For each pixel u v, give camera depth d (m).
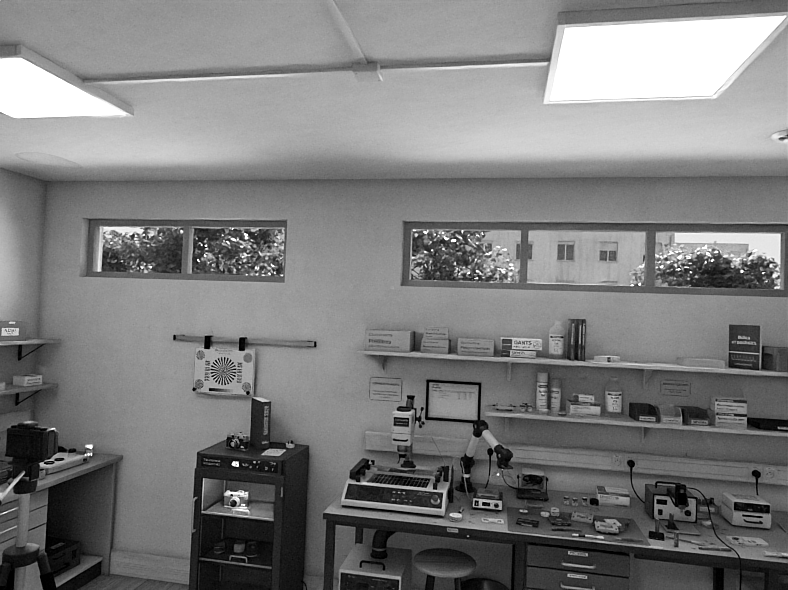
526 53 1.838
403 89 2.172
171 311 3.855
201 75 2.098
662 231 3.363
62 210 4.046
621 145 2.758
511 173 3.374
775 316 3.160
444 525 2.712
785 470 3.076
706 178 3.256
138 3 1.622
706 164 3.028
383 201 3.607
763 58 1.810
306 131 2.728
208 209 3.833
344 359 3.614
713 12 1.506
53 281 4.037
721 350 3.205
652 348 3.274
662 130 2.521
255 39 1.813
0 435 3.767
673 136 2.596
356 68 1.951
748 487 3.152
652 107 2.257
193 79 2.119
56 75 2.072
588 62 1.809
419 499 2.870
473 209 3.498
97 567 3.759
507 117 2.432
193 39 1.829
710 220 3.243
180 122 2.666
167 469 3.814
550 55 1.832
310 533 3.611
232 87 2.217
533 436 3.378
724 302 3.212
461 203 3.514
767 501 3.131
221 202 3.817
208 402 3.777
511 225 3.520
